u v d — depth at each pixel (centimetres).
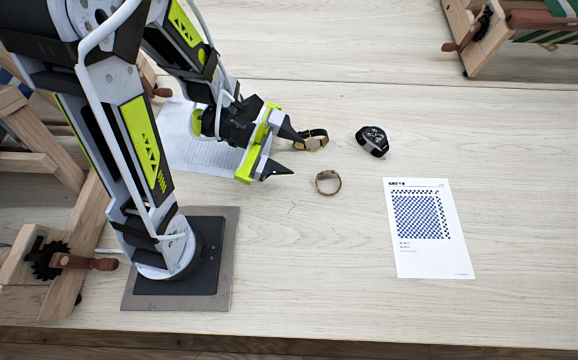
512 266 46.8
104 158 27.8
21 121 34.9
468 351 100.8
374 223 50.1
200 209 49.9
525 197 52.8
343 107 62.7
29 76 18.9
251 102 39.3
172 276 37.5
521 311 43.6
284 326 42.3
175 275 37.8
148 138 25.2
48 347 99.8
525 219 50.8
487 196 52.8
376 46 72.5
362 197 52.4
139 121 23.4
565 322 43.0
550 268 46.8
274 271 46.0
